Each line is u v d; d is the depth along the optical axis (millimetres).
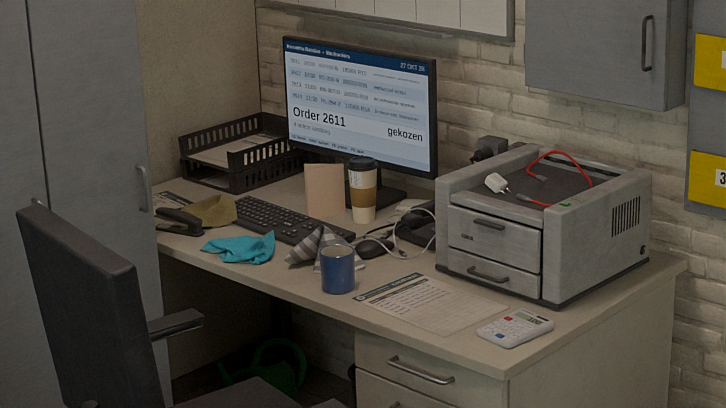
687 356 3121
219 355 4095
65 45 2809
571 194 2893
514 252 2791
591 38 2943
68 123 2861
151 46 3626
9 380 2884
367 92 3372
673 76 2861
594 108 3119
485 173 2985
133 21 2936
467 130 3429
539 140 3267
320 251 2898
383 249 3104
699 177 2920
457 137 3459
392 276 2988
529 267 2770
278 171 3749
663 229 3070
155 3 3603
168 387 3265
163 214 3298
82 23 2831
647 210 2939
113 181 2994
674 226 3046
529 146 3132
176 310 3915
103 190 2977
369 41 3594
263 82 3965
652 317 2990
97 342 2324
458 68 3388
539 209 2807
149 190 3082
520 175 3032
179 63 3717
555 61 3034
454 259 2933
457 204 2935
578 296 2804
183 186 3661
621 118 3069
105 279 2165
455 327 2710
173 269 3871
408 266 3042
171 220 3302
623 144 3086
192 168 3843
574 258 2757
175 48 3694
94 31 2860
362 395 2883
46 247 2389
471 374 2620
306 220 3304
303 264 3075
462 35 3351
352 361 4029
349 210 3424
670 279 2976
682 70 2888
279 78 3900
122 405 2335
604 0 2888
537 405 2680
